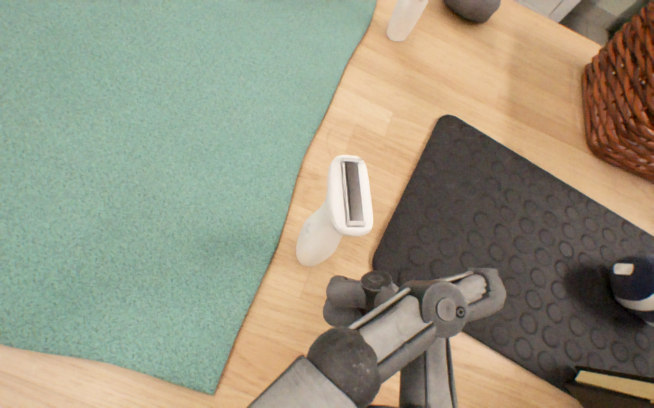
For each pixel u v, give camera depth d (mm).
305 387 81
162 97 334
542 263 366
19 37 323
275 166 333
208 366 255
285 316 287
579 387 300
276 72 380
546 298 350
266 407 80
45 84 311
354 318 154
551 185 414
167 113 329
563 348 333
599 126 450
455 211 365
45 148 289
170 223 290
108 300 257
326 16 435
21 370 233
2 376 229
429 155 386
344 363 84
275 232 308
